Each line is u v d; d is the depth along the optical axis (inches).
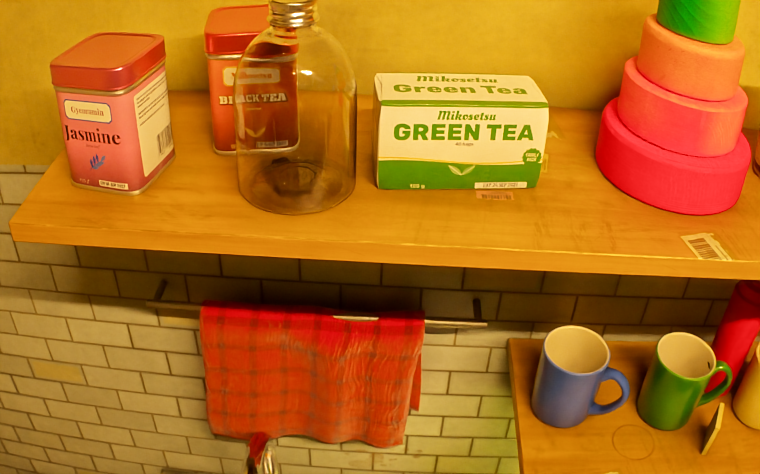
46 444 45.88
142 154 22.54
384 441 38.37
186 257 35.03
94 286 36.59
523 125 22.27
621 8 26.41
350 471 44.43
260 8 24.67
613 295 34.92
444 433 41.68
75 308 37.66
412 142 22.39
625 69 23.34
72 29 28.15
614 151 23.58
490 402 39.89
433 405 40.24
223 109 24.03
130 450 45.06
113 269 35.80
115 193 22.92
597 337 31.38
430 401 40.05
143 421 43.01
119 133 21.56
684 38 21.00
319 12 27.49
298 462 44.20
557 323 36.17
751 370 30.48
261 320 34.08
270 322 34.09
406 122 21.98
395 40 28.02
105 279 36.25
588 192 23.68
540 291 35.00
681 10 20.65
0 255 35.83
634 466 29.77
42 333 39.10
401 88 22.56
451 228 21.78
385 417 37.25
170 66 29.11
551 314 35.84
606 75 28.19
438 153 22.66
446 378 38.89
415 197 23.12
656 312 35.44
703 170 21.67
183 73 29.28
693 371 31.84
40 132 31.22
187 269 35.47
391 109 21.71
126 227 21.47
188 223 21.70
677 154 22.26
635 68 23.34
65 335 39.01
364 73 28.94
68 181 23.62
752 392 30.35
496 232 21.67
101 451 45.53
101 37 22.66
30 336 39.36
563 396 30.41
